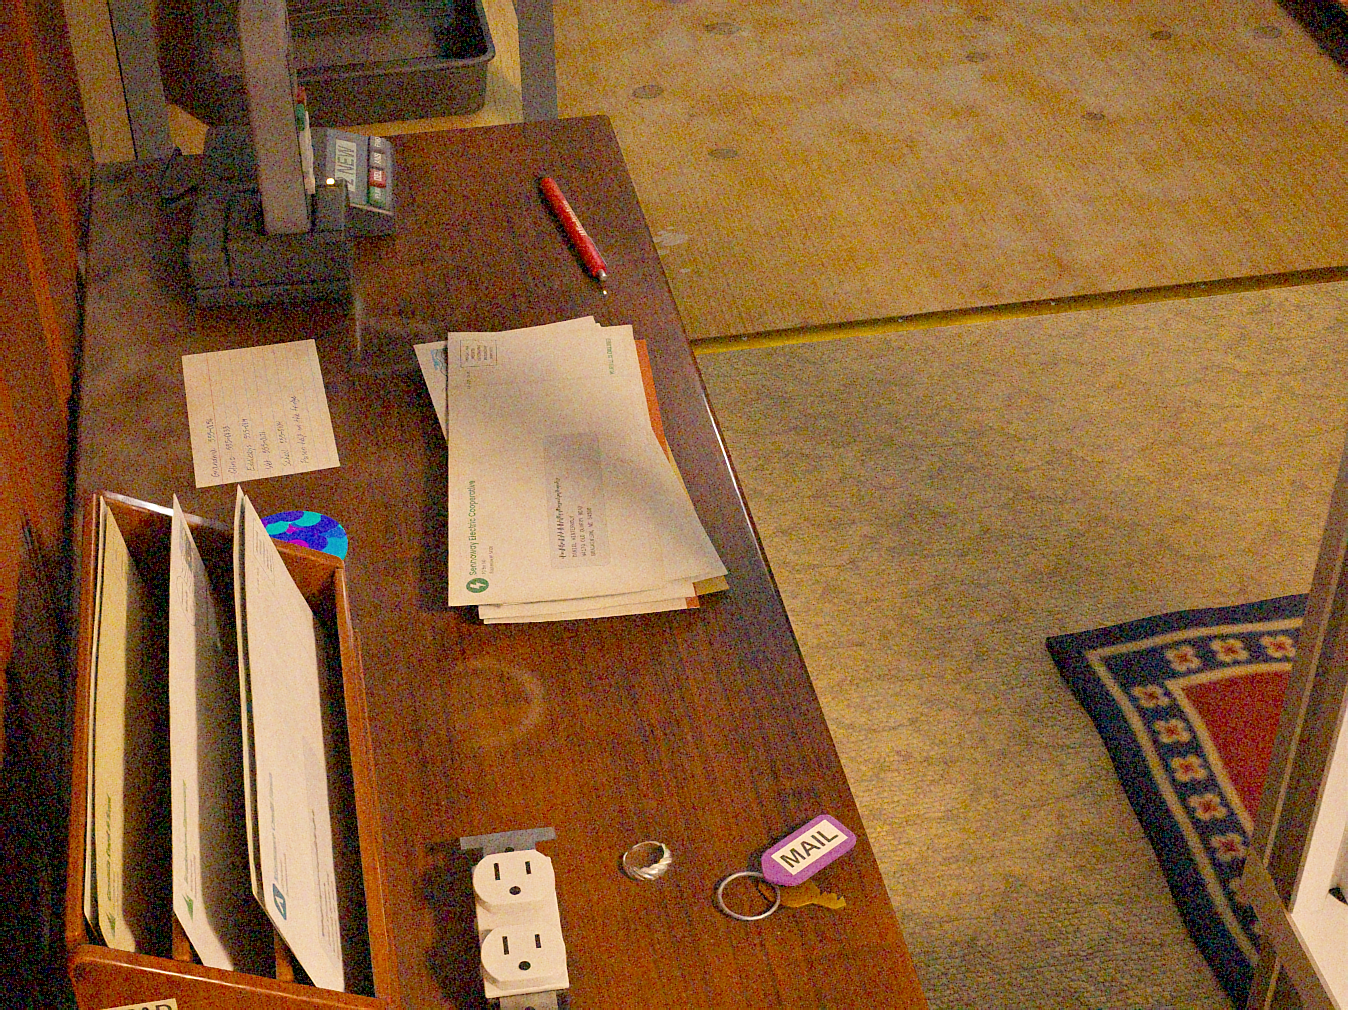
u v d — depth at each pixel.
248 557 0.893
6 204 1.038
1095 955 1.833
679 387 1.179
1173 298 2.666
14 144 1.096
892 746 2.038
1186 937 1.848
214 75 2.117
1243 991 1.787
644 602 1.025
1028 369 2.545
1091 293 2.679
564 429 1.119
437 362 1.178
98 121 1.679
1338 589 0.747
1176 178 2.910
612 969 0.853
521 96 2.107
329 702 0.940
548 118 2.027
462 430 1.121
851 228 2.811
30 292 1.082
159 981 0.733
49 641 0.998
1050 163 2.947
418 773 0.942
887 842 1.939
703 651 1.005
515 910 0.848
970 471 2.385
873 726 2.060
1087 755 2.026
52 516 1.062
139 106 1.940
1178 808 1.956
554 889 0.858
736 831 0.912
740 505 1.094
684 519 1.064
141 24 1.893
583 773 0.941
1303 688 0.780
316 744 0.889
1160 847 1.918
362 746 0.879
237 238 1.222
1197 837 1.927
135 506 0.930
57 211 1.245
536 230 1.316
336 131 1.353
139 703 0.873
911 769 2.013
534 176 1.370
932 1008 1.789
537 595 1.009
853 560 2.262
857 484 2.368
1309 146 2.979
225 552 0.953
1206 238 2.783
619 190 1.354
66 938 0.723
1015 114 3.063
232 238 1.222
